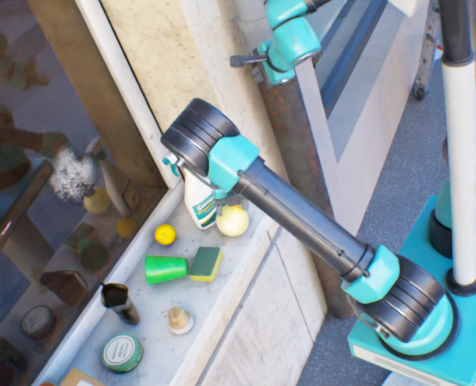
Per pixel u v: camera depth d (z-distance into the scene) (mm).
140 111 1480
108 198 2564
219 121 908
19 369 2381
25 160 2669
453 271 1150
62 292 2725
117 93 1437
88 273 2776
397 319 916
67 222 2964
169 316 1289
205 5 1286
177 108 1470
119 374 1262
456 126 871
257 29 1338
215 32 1340
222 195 1380
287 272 1820
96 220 2786
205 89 1373
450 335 1055
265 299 1692
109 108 2063
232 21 1403
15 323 2651
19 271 2880
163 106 1489
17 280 2872
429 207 1365
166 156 1402
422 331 986
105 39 1334
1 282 2778
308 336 2047
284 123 1528
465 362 1032
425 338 996
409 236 1316
